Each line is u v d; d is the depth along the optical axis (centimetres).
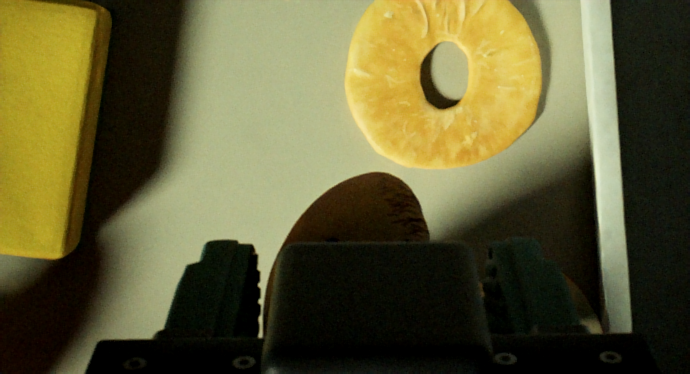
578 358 20.0
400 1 45.4
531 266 24.5
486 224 45.7
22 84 40.8
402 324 16.7
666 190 46.2
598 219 42.0
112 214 44.0
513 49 45.7
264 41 45.2
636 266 45.8
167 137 44.5
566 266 45.9
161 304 44.0
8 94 40.7
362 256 18.7
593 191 45.6
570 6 46.8
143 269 44.0
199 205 44.4
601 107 42.0
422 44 45.4
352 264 18.4
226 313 22.6
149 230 44.1
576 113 46.4
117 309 43.8
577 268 45.9
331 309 17.1
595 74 42.1
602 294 44.7
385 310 17.1
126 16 44.7
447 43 46.1
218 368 19.5
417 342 16.3
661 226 46.0
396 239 25.1
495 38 45.6
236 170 44.7
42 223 40.5
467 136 45.2
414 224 25.5
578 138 46.4
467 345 16.3
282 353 16.0
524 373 19.5
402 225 25.4
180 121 44.6
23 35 40.9
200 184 44.5
